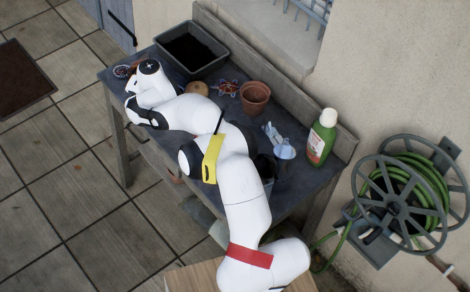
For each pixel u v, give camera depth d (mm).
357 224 1960
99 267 2444
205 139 1336
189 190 2452
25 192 2647
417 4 1361
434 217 1483
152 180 2751
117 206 2645
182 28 2132
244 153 1360
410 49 1465
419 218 1641
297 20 1974
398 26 1457
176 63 2016
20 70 3133
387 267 2146
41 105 2992
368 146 1850
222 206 1731
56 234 2524
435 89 1466
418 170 1491
